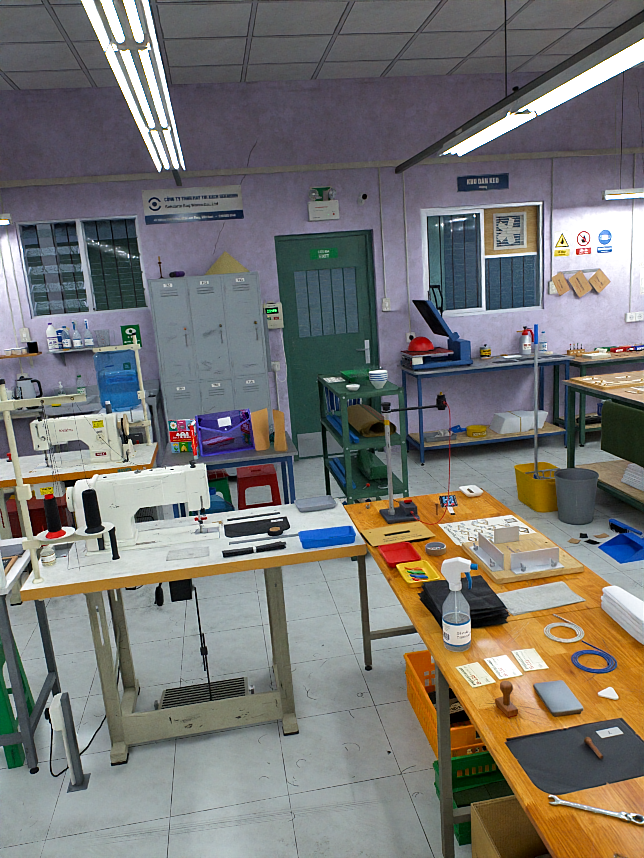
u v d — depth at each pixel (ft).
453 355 20.277
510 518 8.463
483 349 20.818
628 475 14.972
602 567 12.496
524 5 14.549
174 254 19.200
